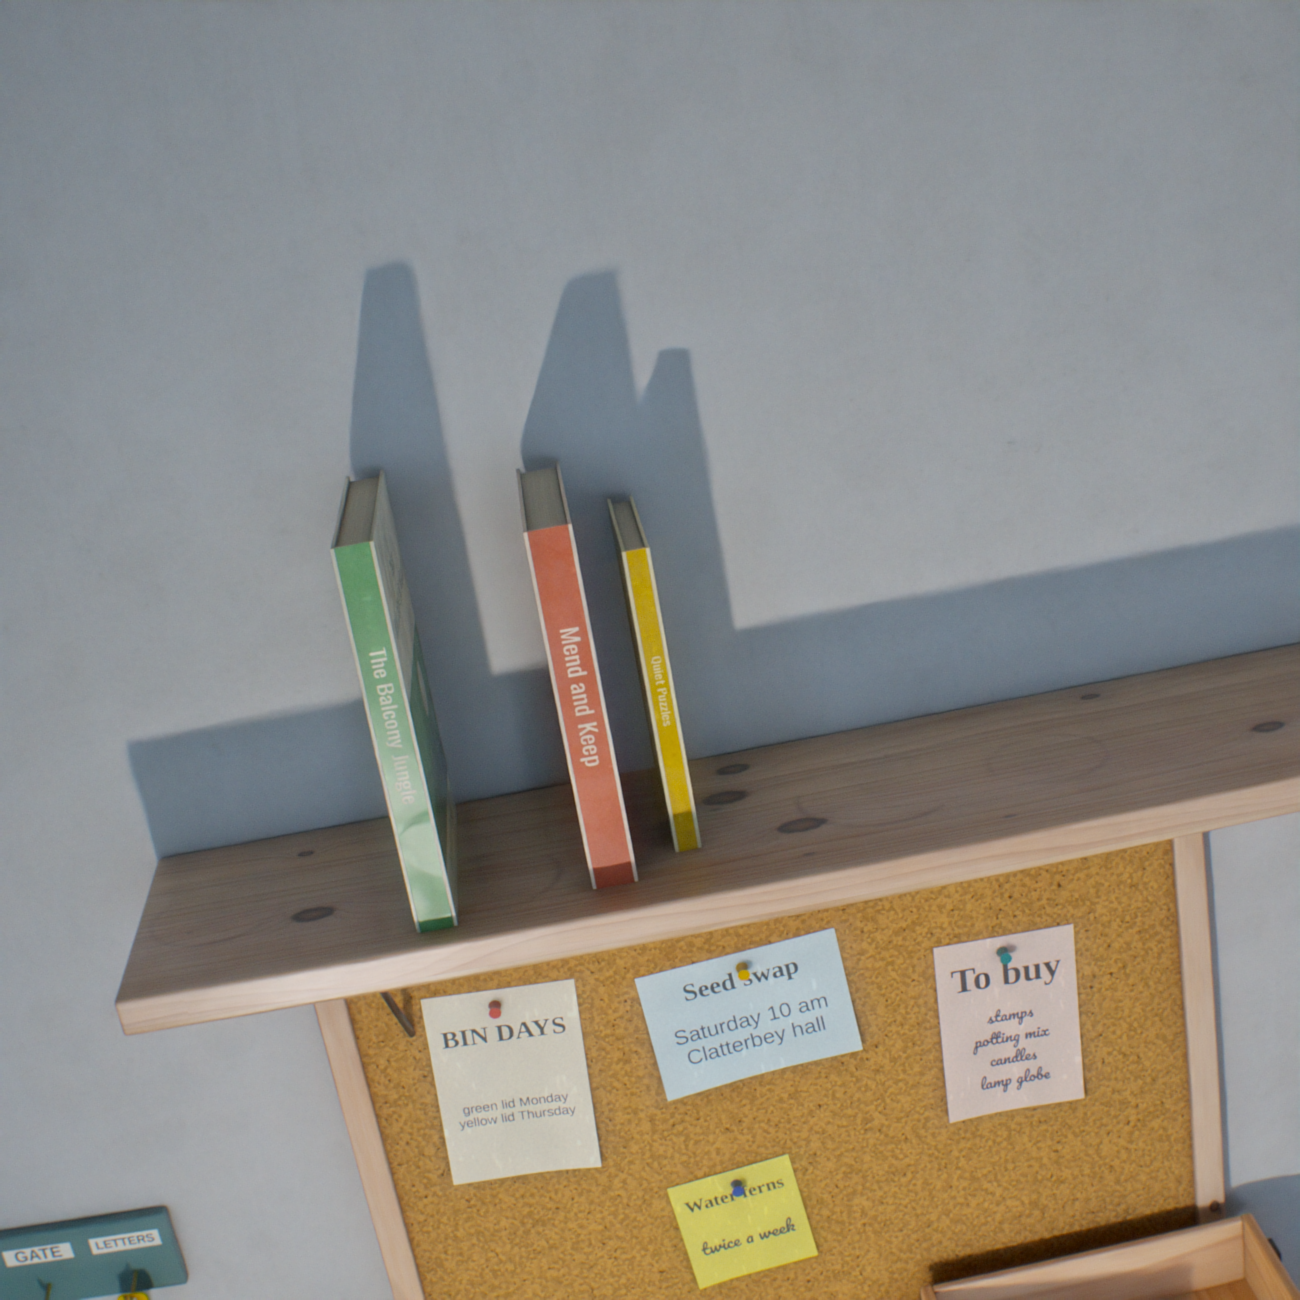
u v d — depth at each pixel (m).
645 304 1.300
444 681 1.363
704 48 1.254
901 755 1.342
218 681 1.348
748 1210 1.495
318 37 1.229
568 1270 1.499
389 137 1.252
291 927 1.243
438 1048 1.431
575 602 1.173
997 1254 1.531
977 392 1.337
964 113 1.281
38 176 1.237
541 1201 1.478
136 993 1.189
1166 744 1.288
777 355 1.318
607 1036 1.441
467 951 1.193
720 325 1.308
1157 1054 1.491
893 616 1.379
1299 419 1.363
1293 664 1.375
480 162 1.263
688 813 1.251
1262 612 1.403
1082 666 1.403
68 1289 1.465
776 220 1.291
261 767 1.369
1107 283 1.323
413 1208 1.470
